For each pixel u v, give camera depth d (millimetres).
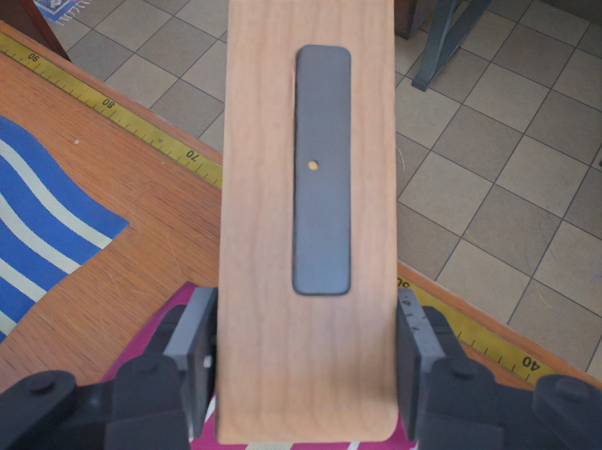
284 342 120
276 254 122
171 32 1673
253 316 120
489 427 75
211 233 384
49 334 356
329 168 124
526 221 1328
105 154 419
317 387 119
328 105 126
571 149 1416
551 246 1295
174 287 367
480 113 1482
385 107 131
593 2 1563
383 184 128
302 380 119
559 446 88
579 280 1253
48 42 1462
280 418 118
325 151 124
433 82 1538
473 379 94
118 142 424
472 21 1599
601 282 1249
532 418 91
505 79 1532
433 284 360
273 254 122
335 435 121
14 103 447
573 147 1419
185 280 369
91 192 404
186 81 1580
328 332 121
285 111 127
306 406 118
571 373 330
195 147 419
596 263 1270
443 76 1546
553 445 88
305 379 119
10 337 356
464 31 1582
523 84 1521
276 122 127
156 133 424
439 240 1315
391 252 126
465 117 1478
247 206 123
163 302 362
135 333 353
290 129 127
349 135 125
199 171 406
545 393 90
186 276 370
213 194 399
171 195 400
